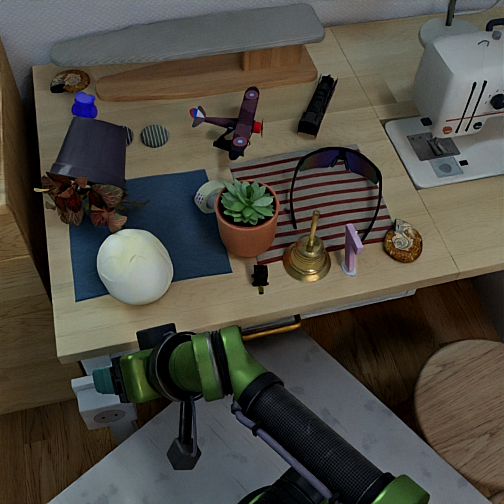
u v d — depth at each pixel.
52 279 0.961
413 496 0.453
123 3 1.205
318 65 1.277
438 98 1.012
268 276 0.979
